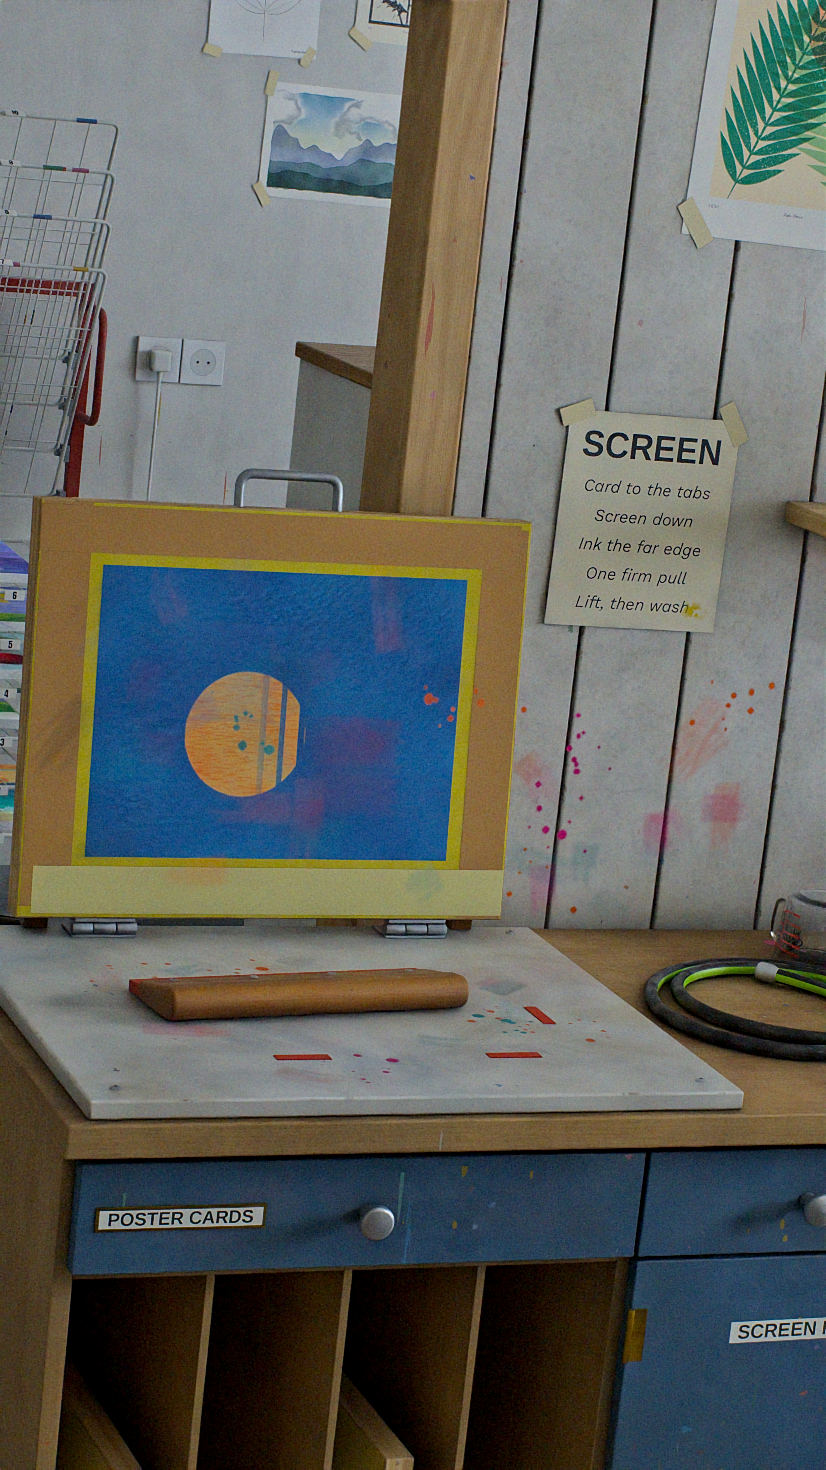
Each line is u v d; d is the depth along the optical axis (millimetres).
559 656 3594
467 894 3504
